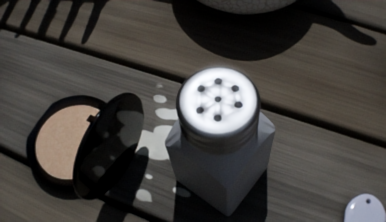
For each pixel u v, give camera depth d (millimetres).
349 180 261
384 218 241
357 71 303
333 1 341
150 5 357
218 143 184
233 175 205
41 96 319
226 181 206
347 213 245
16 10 374
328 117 286
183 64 321
